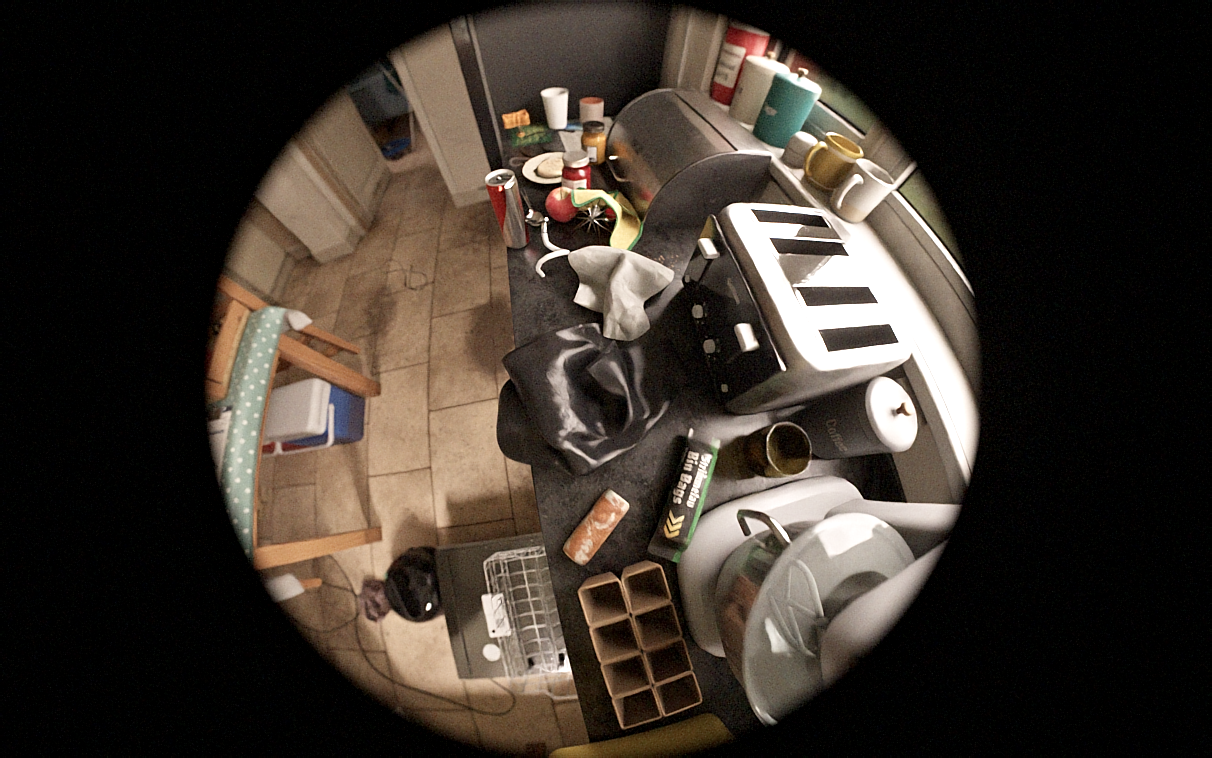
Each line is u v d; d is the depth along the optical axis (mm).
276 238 1552
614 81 714
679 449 404
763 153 412
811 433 388
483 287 1627
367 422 1318
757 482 385
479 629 855
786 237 314
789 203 451
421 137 2499
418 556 987
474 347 1477
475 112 723
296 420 953
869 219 399
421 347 1479
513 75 643
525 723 825
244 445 551
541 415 356
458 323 1534
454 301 1592
